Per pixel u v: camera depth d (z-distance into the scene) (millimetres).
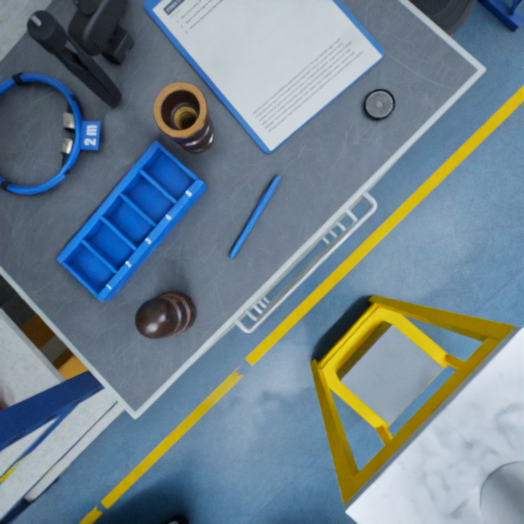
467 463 474
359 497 490
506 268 1275
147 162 412
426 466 480
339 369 1182
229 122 423
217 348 1393
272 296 1369
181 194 425
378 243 1325
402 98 401
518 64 1270
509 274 1274
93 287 422
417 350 1067
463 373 503
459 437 475
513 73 1272
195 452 1403
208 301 426
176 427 1412
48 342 709
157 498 1420
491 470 471
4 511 893
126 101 437
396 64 402
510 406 468
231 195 423
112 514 1442
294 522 1360
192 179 423
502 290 1277
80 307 444
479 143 1284
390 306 1019
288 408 1362
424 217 1306
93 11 365
